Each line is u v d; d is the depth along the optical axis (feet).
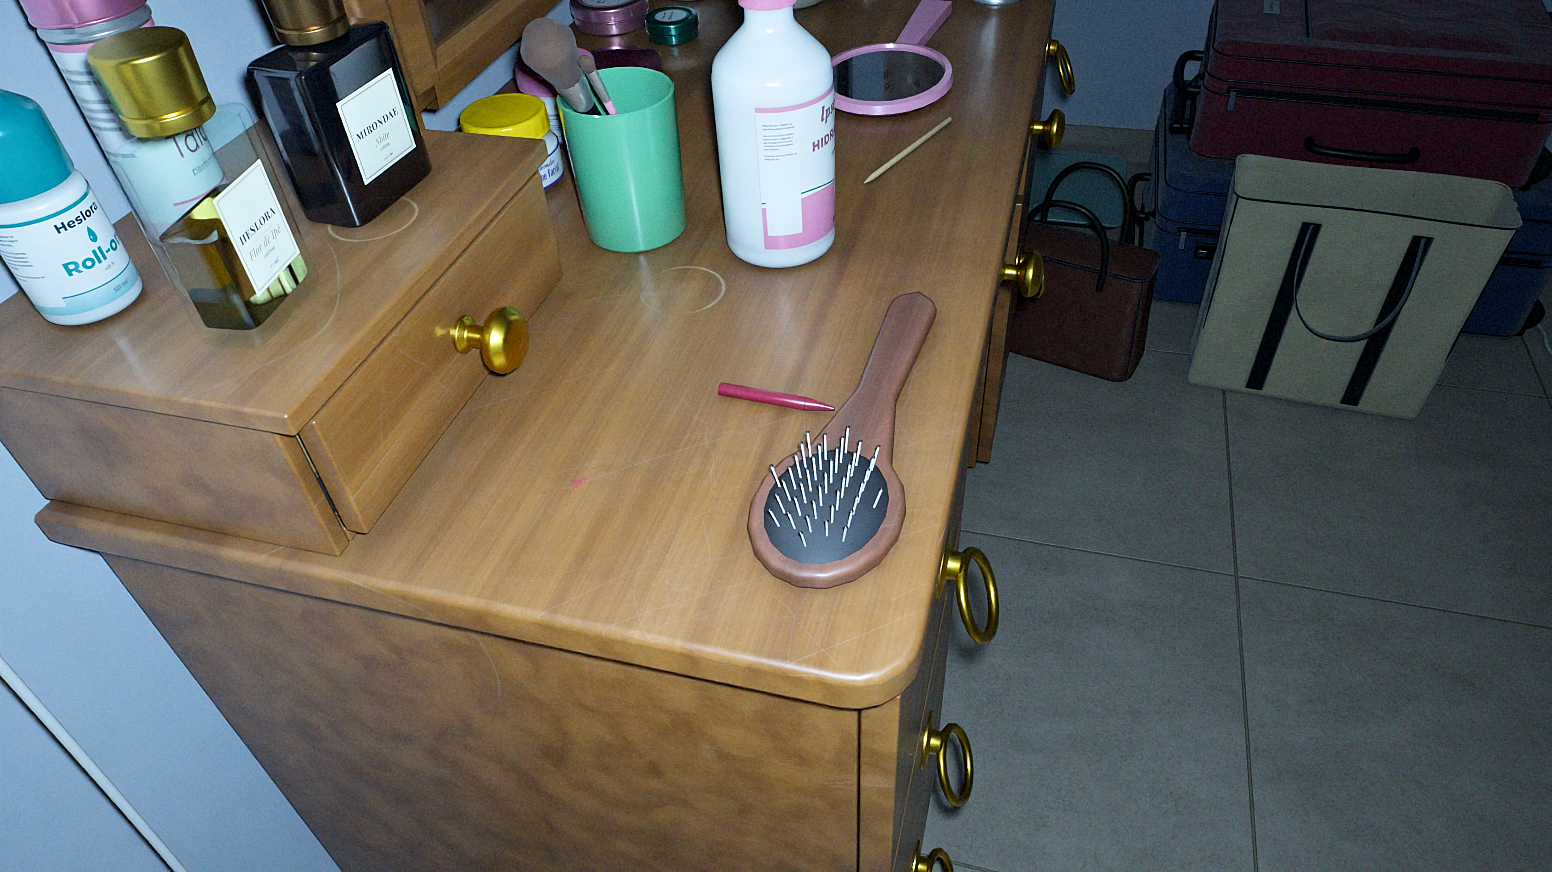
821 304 1.976
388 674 1.805
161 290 1.558
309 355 1.414
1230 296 5.077
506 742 1.860
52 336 1.481
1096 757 3.937
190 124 1.267
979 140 2.444
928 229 2.159
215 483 1.500
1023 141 2.438
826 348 1.873
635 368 1.858
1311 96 5.165
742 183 1.955
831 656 1.371
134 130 1.256
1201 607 4.435
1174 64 6.881
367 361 1.475
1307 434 5.196
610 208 2.075
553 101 2.468
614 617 1.439
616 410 1.773
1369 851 3.616
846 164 2.389
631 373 1.848
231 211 1.340
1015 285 4.365
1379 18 5.212
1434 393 5.376
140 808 2.020
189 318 1.497
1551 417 5.197
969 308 1.942
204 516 1.574
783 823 1.776
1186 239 5.737
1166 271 5.906
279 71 1.497
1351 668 4.171
